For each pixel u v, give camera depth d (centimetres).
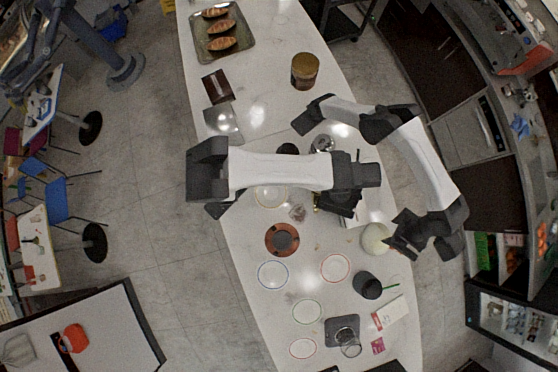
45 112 94.9
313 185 36.8
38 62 66.4
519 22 41.0
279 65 79.3
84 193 168.4
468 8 74.9
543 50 38.3
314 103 63.7
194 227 165.0
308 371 68.0
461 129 129.0
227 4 82.4
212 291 160.1
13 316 121.1
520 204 84.6
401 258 72.0
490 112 94.8
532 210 74.3
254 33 81.2
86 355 76.9
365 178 42.4
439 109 144.3
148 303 158.7
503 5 44.2
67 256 162.2
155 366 133.5
